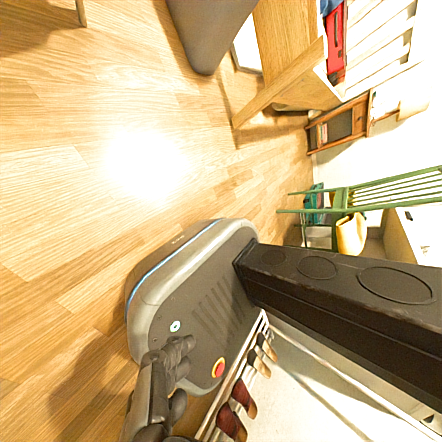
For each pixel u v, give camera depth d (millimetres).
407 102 1075
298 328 299
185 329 245
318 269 221
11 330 246
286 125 1158
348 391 644
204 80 523
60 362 293
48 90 259
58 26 261
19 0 228
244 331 394
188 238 361
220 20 360
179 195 480
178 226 484
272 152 984
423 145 1239
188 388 261
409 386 171
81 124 296
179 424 535
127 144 360
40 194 262
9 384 246
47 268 274
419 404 443
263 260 300
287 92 508
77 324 310
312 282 206
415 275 155
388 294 152
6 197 235
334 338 227
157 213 429
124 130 353
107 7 310
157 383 60
